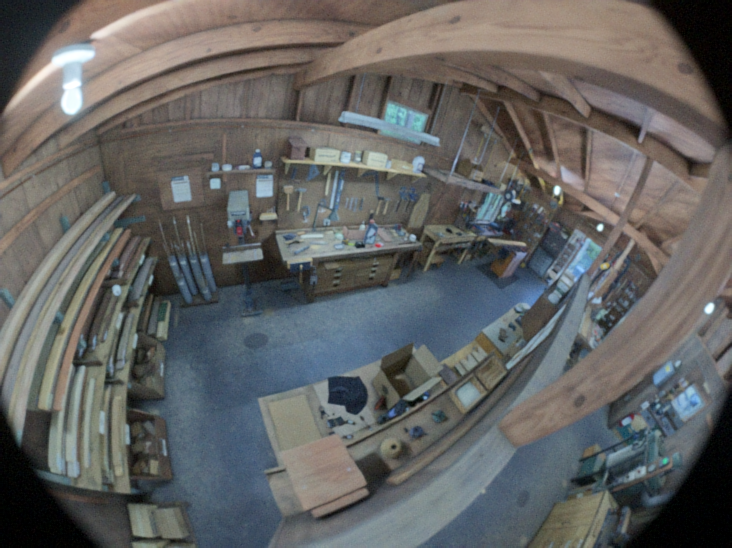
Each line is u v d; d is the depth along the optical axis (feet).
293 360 7.633
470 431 1.666
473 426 1.779
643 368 0.441
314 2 1.560
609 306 12.726
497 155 13.008
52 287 1.427
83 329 2.401
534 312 5.291
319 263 9.588
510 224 19.485
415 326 10.453
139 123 3.936
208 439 4.324
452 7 0.996
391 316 10.690
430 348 9.484
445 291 13.340
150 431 3.252
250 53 3.250
